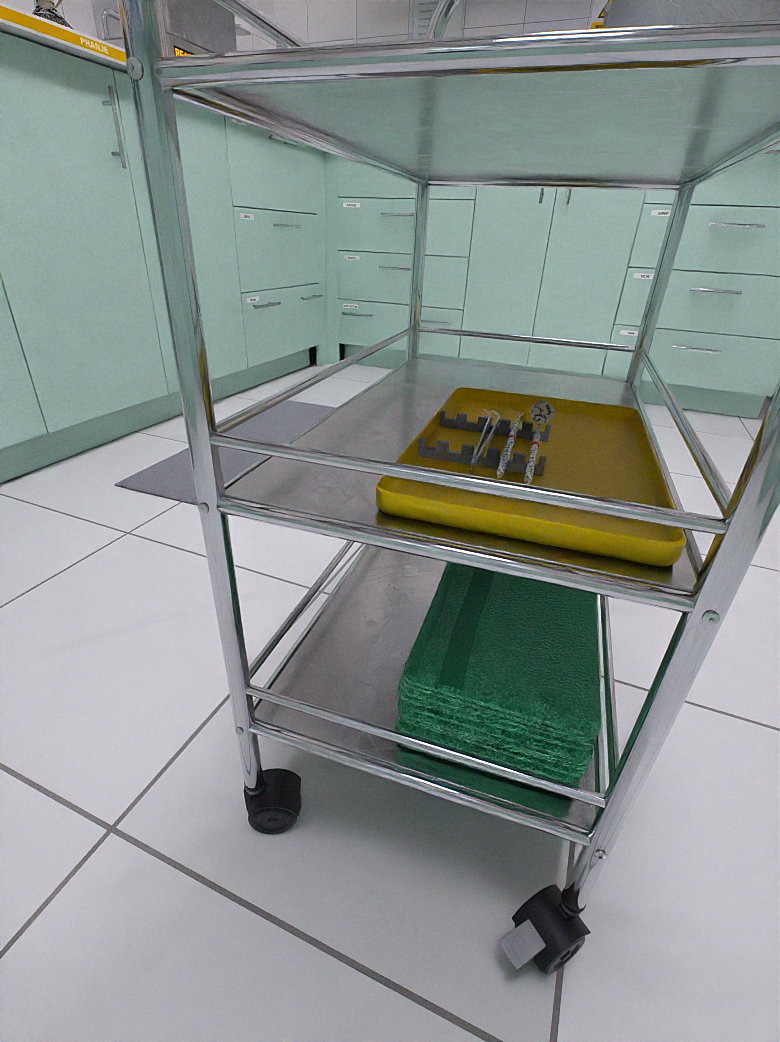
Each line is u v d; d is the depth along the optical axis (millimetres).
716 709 695
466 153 448
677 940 460
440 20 567
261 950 443
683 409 1973
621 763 338
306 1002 414
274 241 1843
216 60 222
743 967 444
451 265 2014
